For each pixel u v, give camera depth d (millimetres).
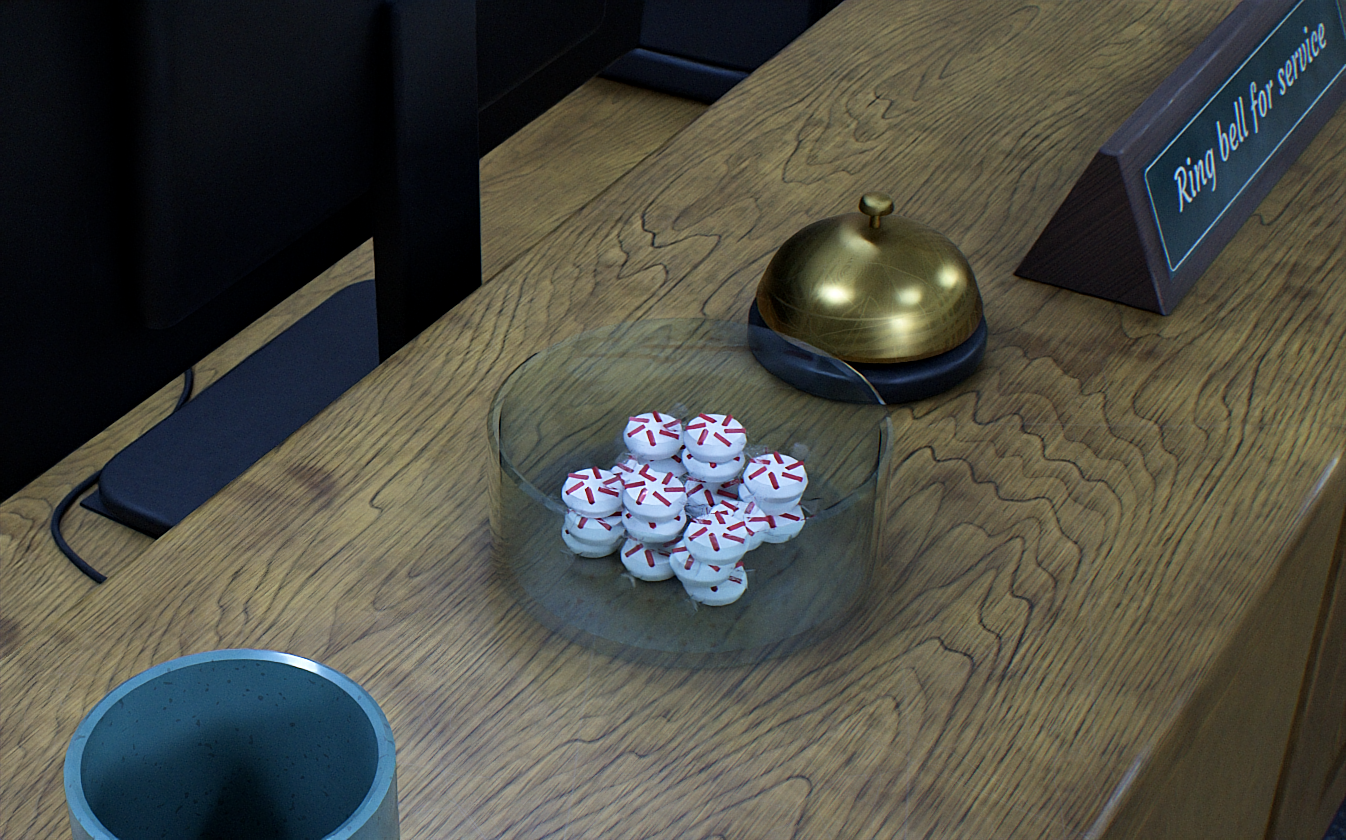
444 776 645
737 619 693
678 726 654
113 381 884
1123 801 616
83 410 875
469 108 950
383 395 818
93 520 1031
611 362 823
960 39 1027
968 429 767
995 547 711
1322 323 803
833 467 755
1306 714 1580
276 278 953
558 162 1289
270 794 576
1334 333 797
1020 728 640
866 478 748
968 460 752
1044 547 709
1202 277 836
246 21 817
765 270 816
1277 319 807
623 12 1124
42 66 772
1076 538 711
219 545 749
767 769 636
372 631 704
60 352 847
